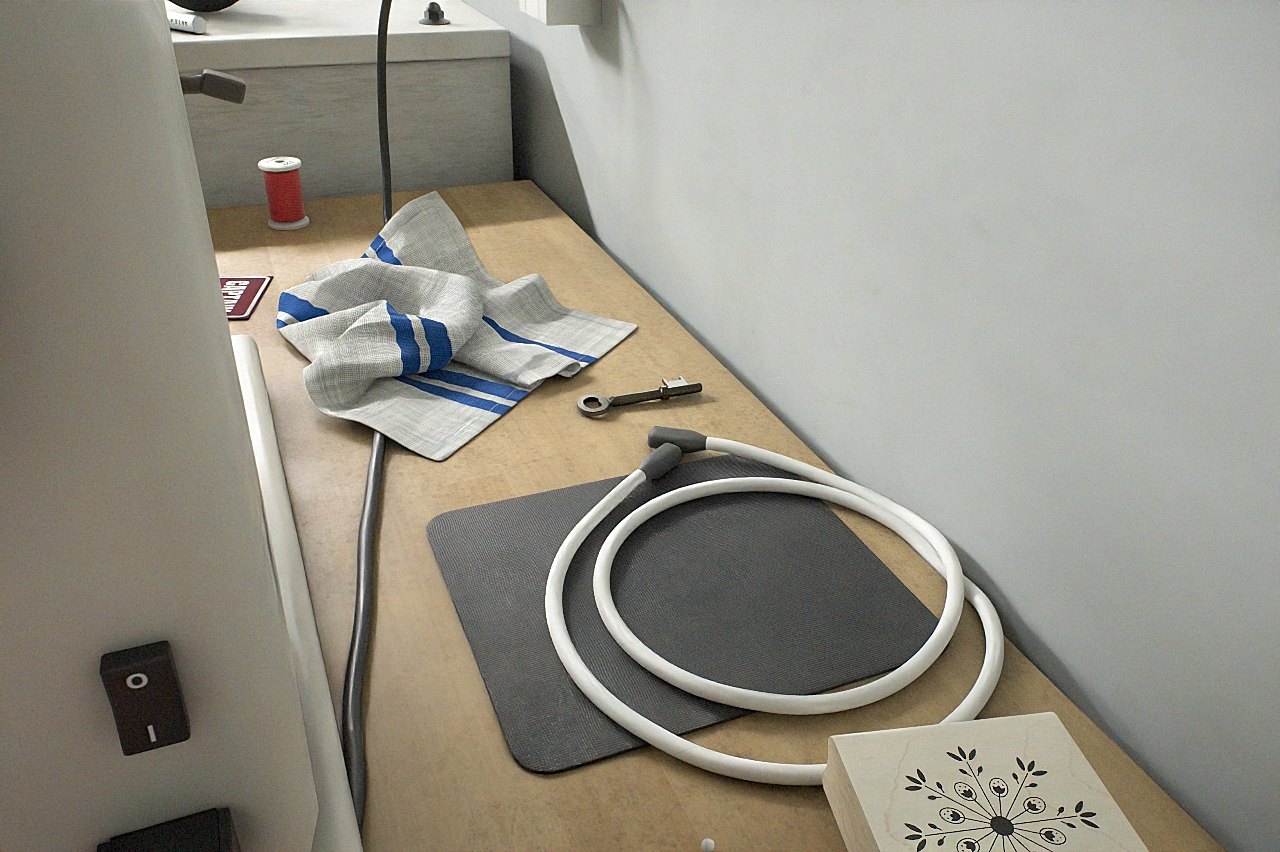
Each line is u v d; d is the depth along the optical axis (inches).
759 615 17.42
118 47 6.80
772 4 22.13
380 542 18.95
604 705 15.22
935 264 18.55
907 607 17.72
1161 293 14.13
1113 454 15.44
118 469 7.99
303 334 25.26
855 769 13.15
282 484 18.58
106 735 9.13
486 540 18.99
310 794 11.17
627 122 30.85
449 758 14.65
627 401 23.56
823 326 22.49
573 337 26.60
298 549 17.12
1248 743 14.09
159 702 8.90
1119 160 14.40
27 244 6.97
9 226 6.88
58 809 9.31
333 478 20.72
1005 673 16.50
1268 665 13.59
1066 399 16.13
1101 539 15.96
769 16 22.33
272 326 26.76
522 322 27.11
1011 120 16.19
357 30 35.90
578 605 17.49
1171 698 15.22
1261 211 12.57
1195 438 14.03
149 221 7.32
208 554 8.74
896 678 15.92
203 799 9.92
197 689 9.28
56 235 7.02
